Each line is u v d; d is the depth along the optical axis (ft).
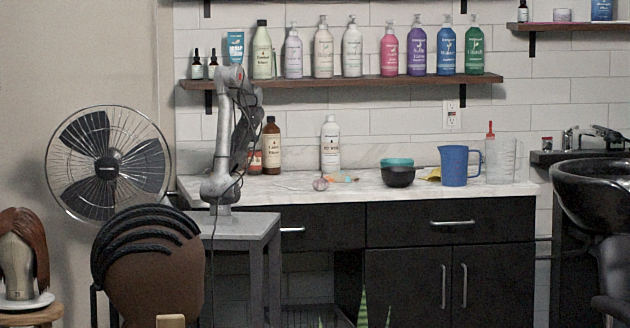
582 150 18.301
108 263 8.118
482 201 16.683
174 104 17.508
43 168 17.415
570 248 18.259
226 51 17.483
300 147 17.841
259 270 14.829
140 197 17.693
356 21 17.670
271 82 17.096
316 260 18.243
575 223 17.202
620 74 18.389
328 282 18.332
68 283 17.772
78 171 17.495
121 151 16.688
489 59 18.056
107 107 17.387
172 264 8.137
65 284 17.768
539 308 18.895
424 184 16.897
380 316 16.776
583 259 18.322
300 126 17.837
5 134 17.250
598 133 17.748
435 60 17.943
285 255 18.161
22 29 17.016
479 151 16.741
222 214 15.268
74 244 17.680
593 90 18.374
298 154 17.856
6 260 15.749
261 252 14.801
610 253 16.087
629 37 18.302
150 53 17.334
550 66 18.209
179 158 17.617
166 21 17.283
